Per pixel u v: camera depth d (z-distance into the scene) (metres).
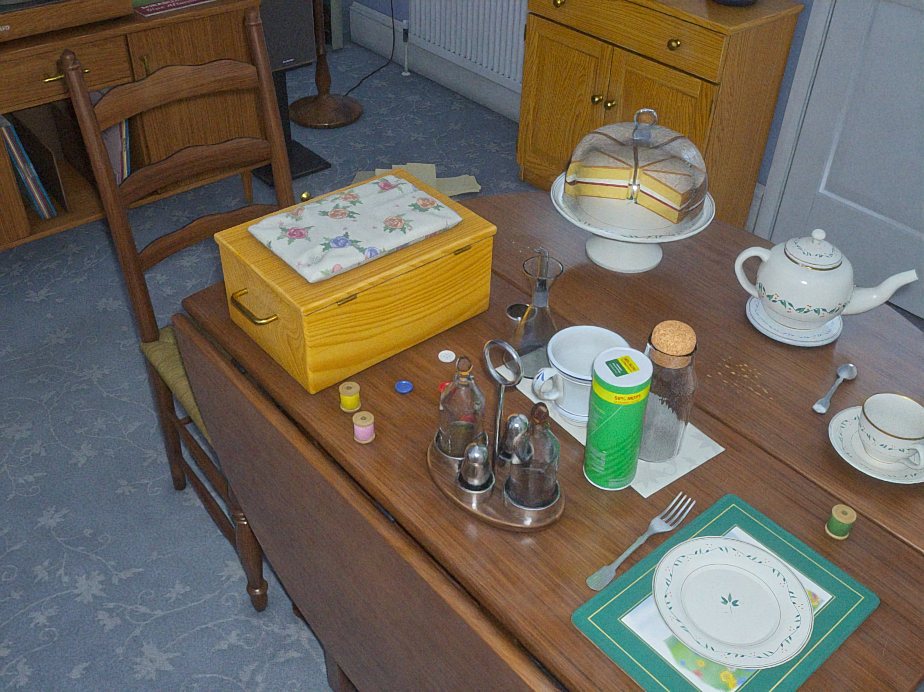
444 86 3.985
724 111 2.573
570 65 2.873
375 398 1.241
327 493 1.174
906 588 1.011
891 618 0.978
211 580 1.887
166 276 2.766
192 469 2.135
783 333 1.363
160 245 1.731
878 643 0.953
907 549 1.055
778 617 0.962
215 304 1.403
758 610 0.971
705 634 0.943
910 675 0.924
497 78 3.582
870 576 1.023
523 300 1.433
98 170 1.575
